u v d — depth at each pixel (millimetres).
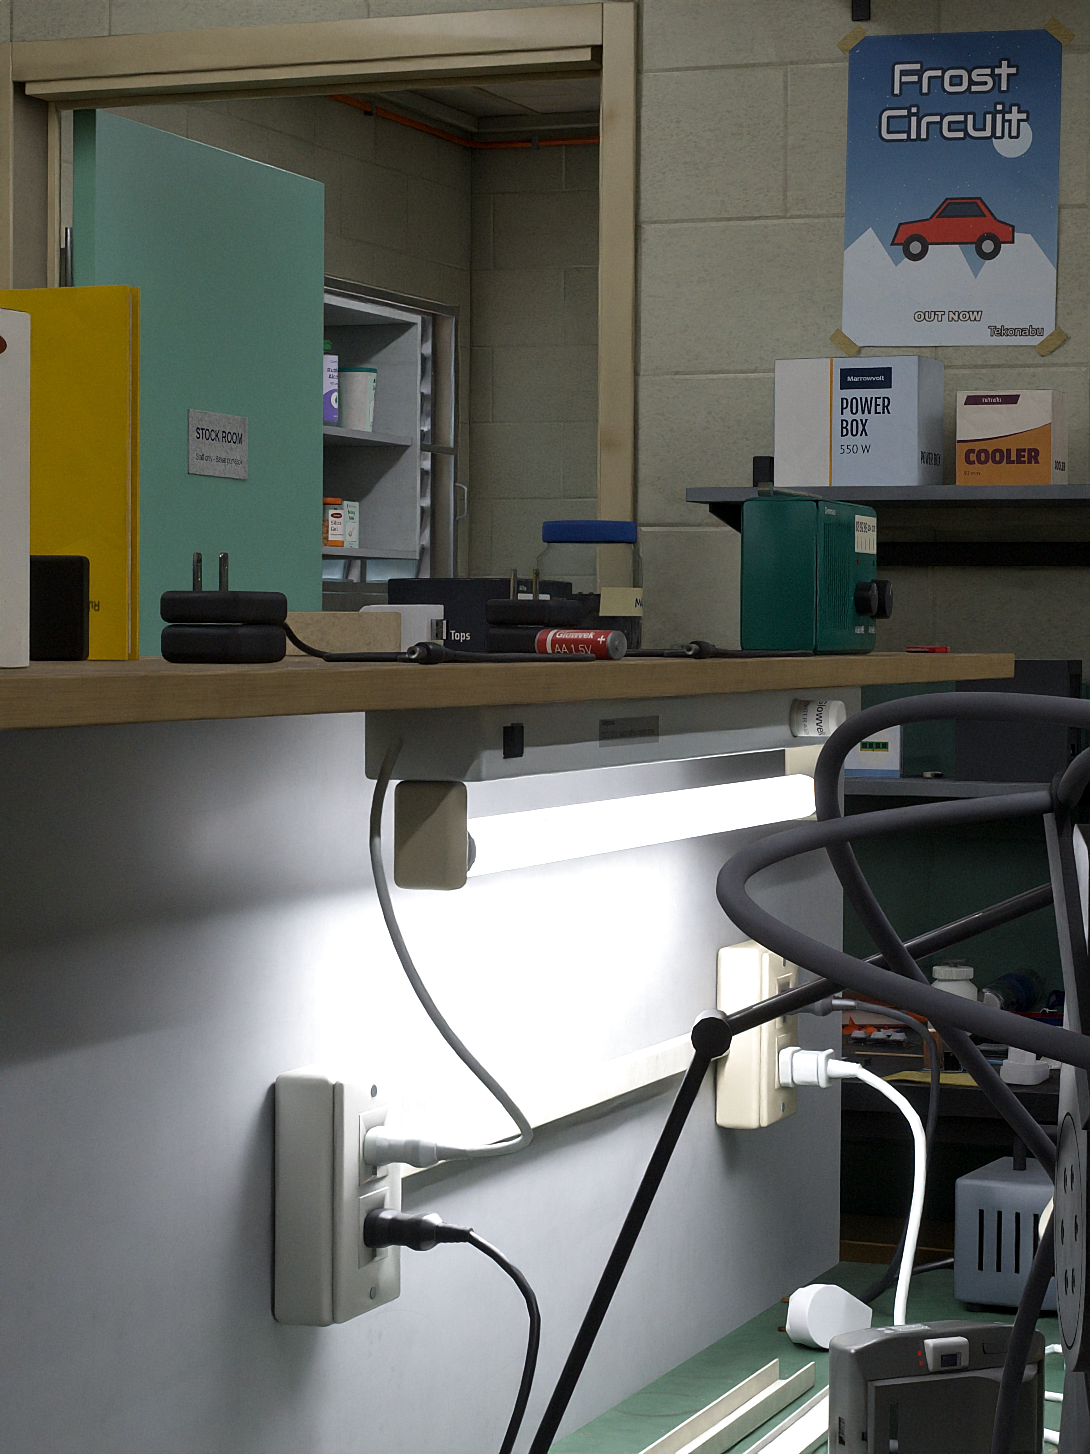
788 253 4309
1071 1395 795
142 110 6982
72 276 4824
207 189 5169
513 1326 1831
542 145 8588
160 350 5021
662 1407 1979
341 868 1607
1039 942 4215
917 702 662
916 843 4269
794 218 4306
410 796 1508
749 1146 2231
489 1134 1759
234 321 5274
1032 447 4037
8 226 4707
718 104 4337
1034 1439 1805
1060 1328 773
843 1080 3570
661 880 2052
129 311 1503
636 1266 2021
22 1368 1327
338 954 1605
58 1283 1354
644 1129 2030
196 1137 1467
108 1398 1395
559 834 1634
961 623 4240
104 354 1500
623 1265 1276
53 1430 1351
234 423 5273
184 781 1451
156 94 4696
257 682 1231
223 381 5238
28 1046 1328
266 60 4554
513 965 1821
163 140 5017
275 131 7588
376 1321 1655
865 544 2160
